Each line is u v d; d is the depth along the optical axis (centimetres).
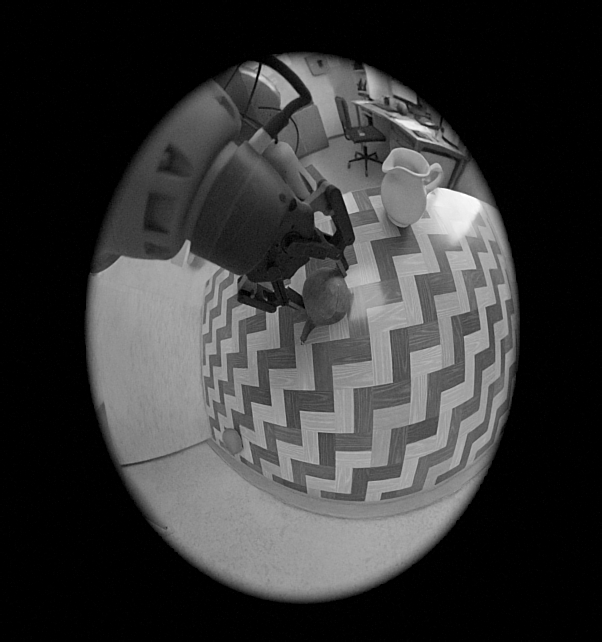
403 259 16.5
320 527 12.4
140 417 13.5
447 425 9.6
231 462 28.3
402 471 12.3
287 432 23.0
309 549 7.7
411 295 15.7
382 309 17.9
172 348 32.2
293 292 18.1
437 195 11.2
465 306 9.9
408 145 30.0
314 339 22.4
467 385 8.4
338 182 118.2
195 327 43.6
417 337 14.9
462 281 10.1
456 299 11.1
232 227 5.0
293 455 21.9
